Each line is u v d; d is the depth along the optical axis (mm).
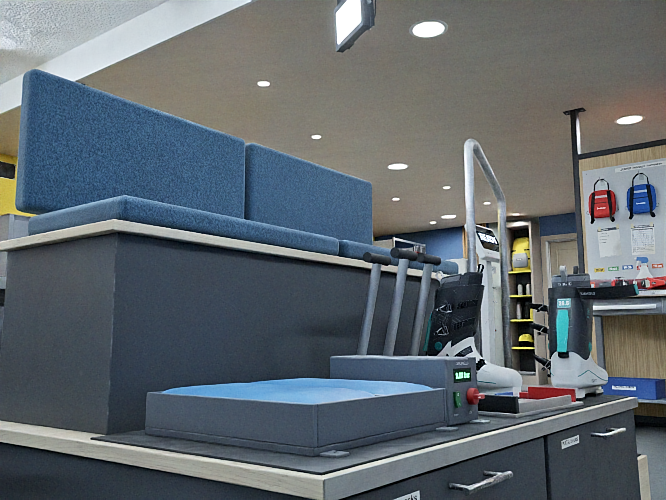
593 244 4786
